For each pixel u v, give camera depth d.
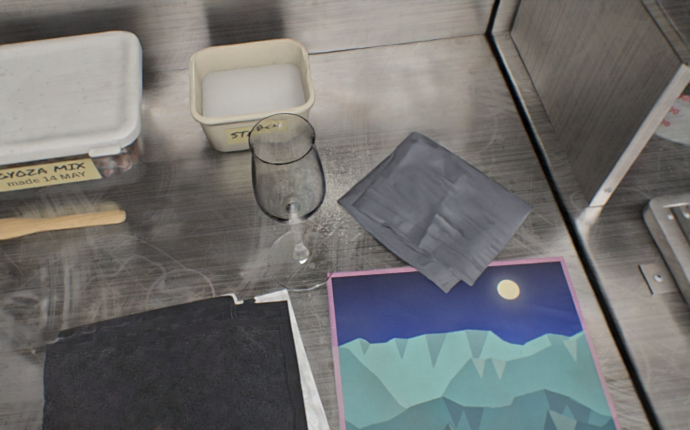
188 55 0.726
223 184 0.645
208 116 0.649
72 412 0.488
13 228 0.621
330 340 0.545
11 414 0.522
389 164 0.638
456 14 0.721
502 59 0.729
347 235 0.604
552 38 0.642
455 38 0.750
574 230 0.599
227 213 0.625
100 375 0.504
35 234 0.622
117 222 0.621
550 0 0.636
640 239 0.586
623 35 0.515
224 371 0.500
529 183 0.628
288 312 0.549
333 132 0.677
